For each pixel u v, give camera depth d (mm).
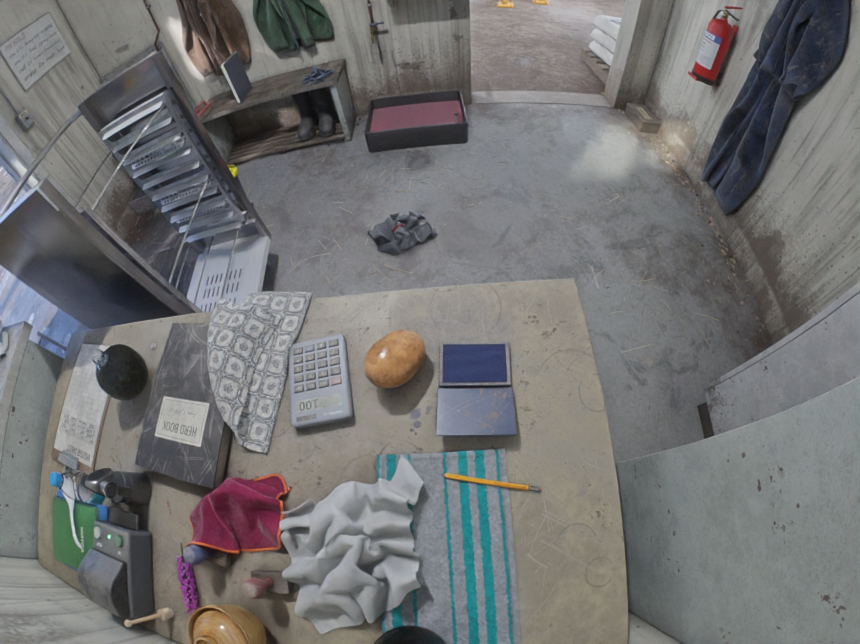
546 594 385
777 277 1170
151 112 816
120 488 401
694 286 1404
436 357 549
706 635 274
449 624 376
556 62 2475
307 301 609
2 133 710
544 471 461
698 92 1409
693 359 1255
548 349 540
